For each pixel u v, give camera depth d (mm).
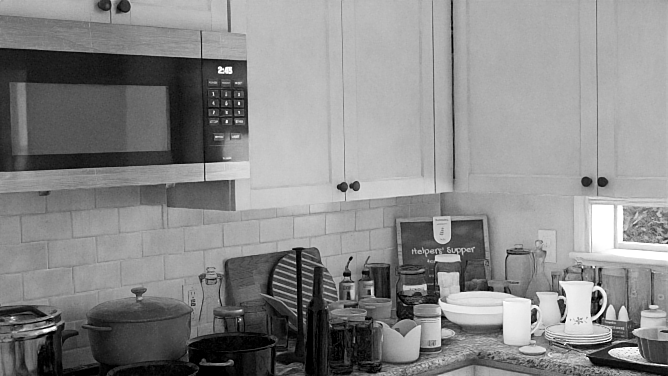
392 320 3079
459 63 3442
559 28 3165
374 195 3192
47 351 2361
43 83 2286
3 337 2290
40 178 2264
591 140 3098
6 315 2514
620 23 3015
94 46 2356
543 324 3223
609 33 3036
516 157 3305
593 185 3101
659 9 2925
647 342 2734
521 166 3293
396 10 3258
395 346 2861
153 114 2502
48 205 2712
